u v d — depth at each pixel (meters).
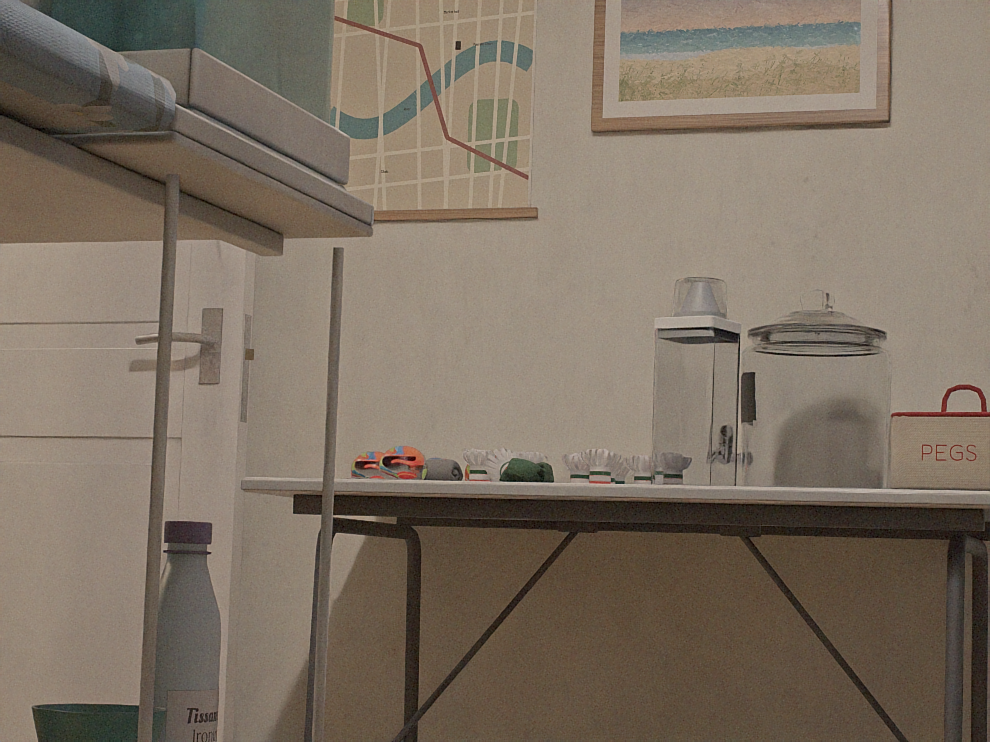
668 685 3.583
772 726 3.523
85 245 3.833
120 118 1.165
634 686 3.600
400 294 3.806
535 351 3.718
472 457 3.313
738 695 3.546
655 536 3.618
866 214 3.569
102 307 3.807
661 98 3.677
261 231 1.477
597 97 3.713
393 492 3.113
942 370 3.503
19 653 3.787
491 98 3.791
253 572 3.833
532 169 3.756
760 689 3.536
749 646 3.549
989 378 3.479
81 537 3.770
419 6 3.852
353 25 3.887
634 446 3.646
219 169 1.283
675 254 3.661
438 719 3.698
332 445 1.475
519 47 3.785
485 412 3.733
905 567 3.486
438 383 3.766
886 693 3.473
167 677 1.398
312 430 3.828
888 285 3.545
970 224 3.515
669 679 3.583
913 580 3.480
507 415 3.721
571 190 3.730
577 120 3.741
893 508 2.951
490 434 3.726
